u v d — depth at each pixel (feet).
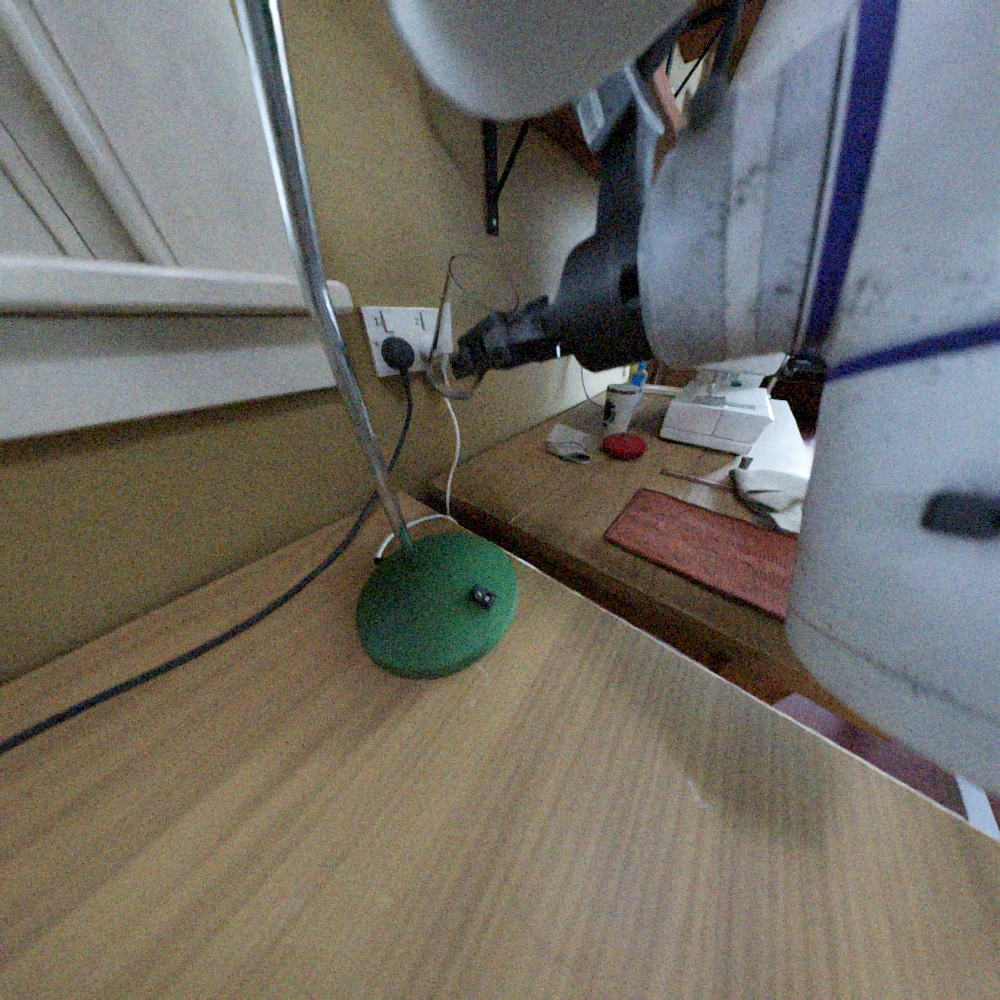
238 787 0.499
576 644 0.718
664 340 0.419
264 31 0.273
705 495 1.377
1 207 0.634
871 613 0.302
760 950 0.372
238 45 0.594
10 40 0.556
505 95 0.306
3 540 0.610
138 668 0.667
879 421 0.287
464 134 1.069
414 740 0.555
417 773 0.515
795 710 2.563
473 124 1.082
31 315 0.530
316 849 0.441
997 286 0.216
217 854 0.437
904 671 0.282
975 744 0.251
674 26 0.355
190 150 0.603
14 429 0.554
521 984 0.352
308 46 0.700
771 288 0.313
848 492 0.318
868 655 0.307
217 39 0.569
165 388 0.686
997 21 0.186
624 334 0.465
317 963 0.364
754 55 0.905
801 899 0.404
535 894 0.407
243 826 0.461
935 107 0.208
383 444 1.268
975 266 0.224
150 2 0.515
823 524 0.352
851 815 0.473
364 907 0.398
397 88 0.865
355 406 0.522
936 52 0.202
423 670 0.624
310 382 0.923
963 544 0.242
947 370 0.241
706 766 0.524
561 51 0.305
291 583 0.880
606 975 0.357
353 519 1.158
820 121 0.245
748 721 0.582
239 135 0.632
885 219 0.244
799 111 0.253
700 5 1.756
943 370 0.243
